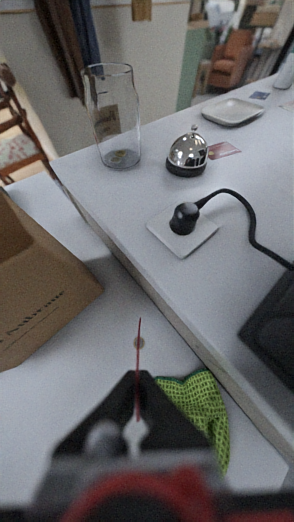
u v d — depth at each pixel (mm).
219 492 53
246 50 2514
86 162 277
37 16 924
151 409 95
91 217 268
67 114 1388
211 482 55
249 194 225
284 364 92
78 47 871
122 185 241
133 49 1371
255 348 110
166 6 1313
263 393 113
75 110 1405
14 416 218
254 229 182
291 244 179
